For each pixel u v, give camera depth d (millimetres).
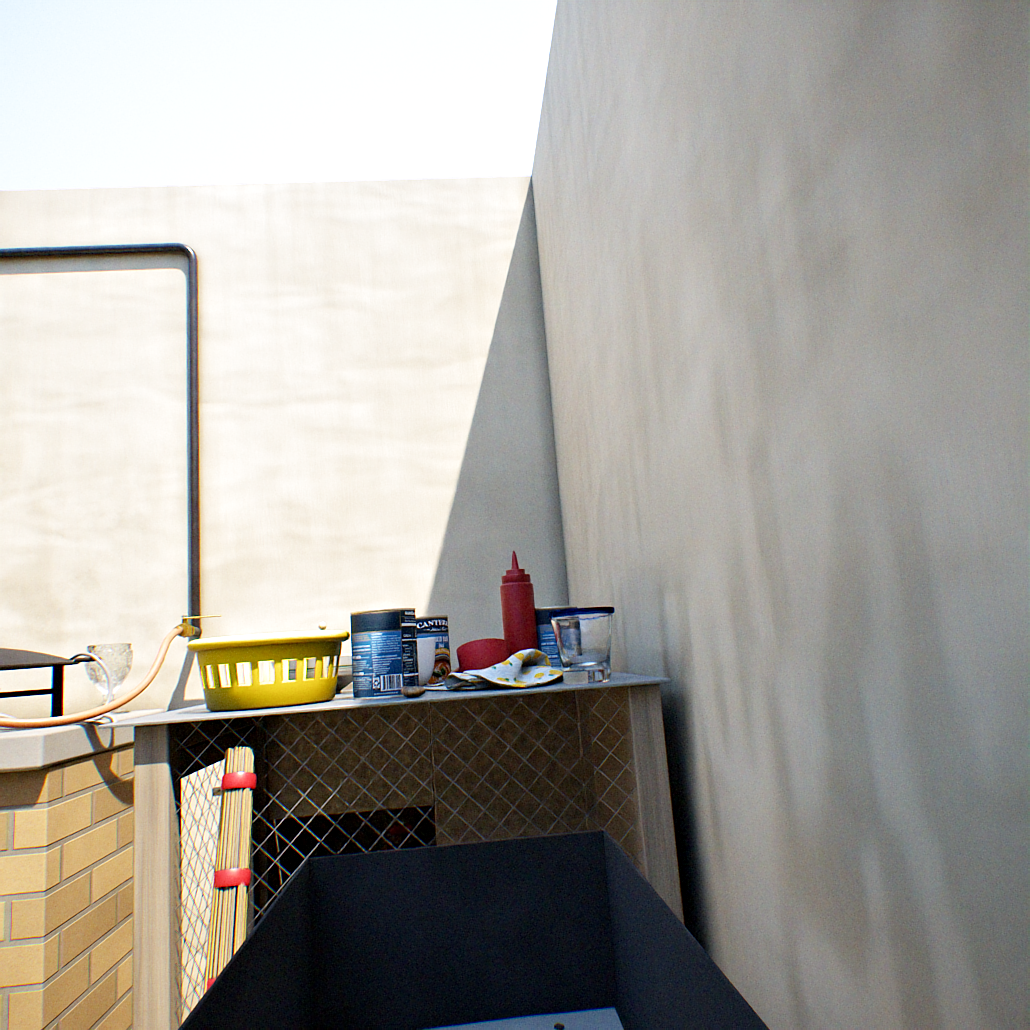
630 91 1037
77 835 1375
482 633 1892
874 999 543
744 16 657
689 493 890
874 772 524
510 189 2100
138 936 870
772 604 675
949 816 445
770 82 615
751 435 698
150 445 1915
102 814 1473
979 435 399
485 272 2054
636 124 1017
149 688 1818
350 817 1734
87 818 1415
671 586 989
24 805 1279
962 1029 445
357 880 591
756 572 707
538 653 1100
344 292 2018
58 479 1886
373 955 582
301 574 1887
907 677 478
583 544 1640
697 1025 374
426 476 1949
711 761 872
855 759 548
